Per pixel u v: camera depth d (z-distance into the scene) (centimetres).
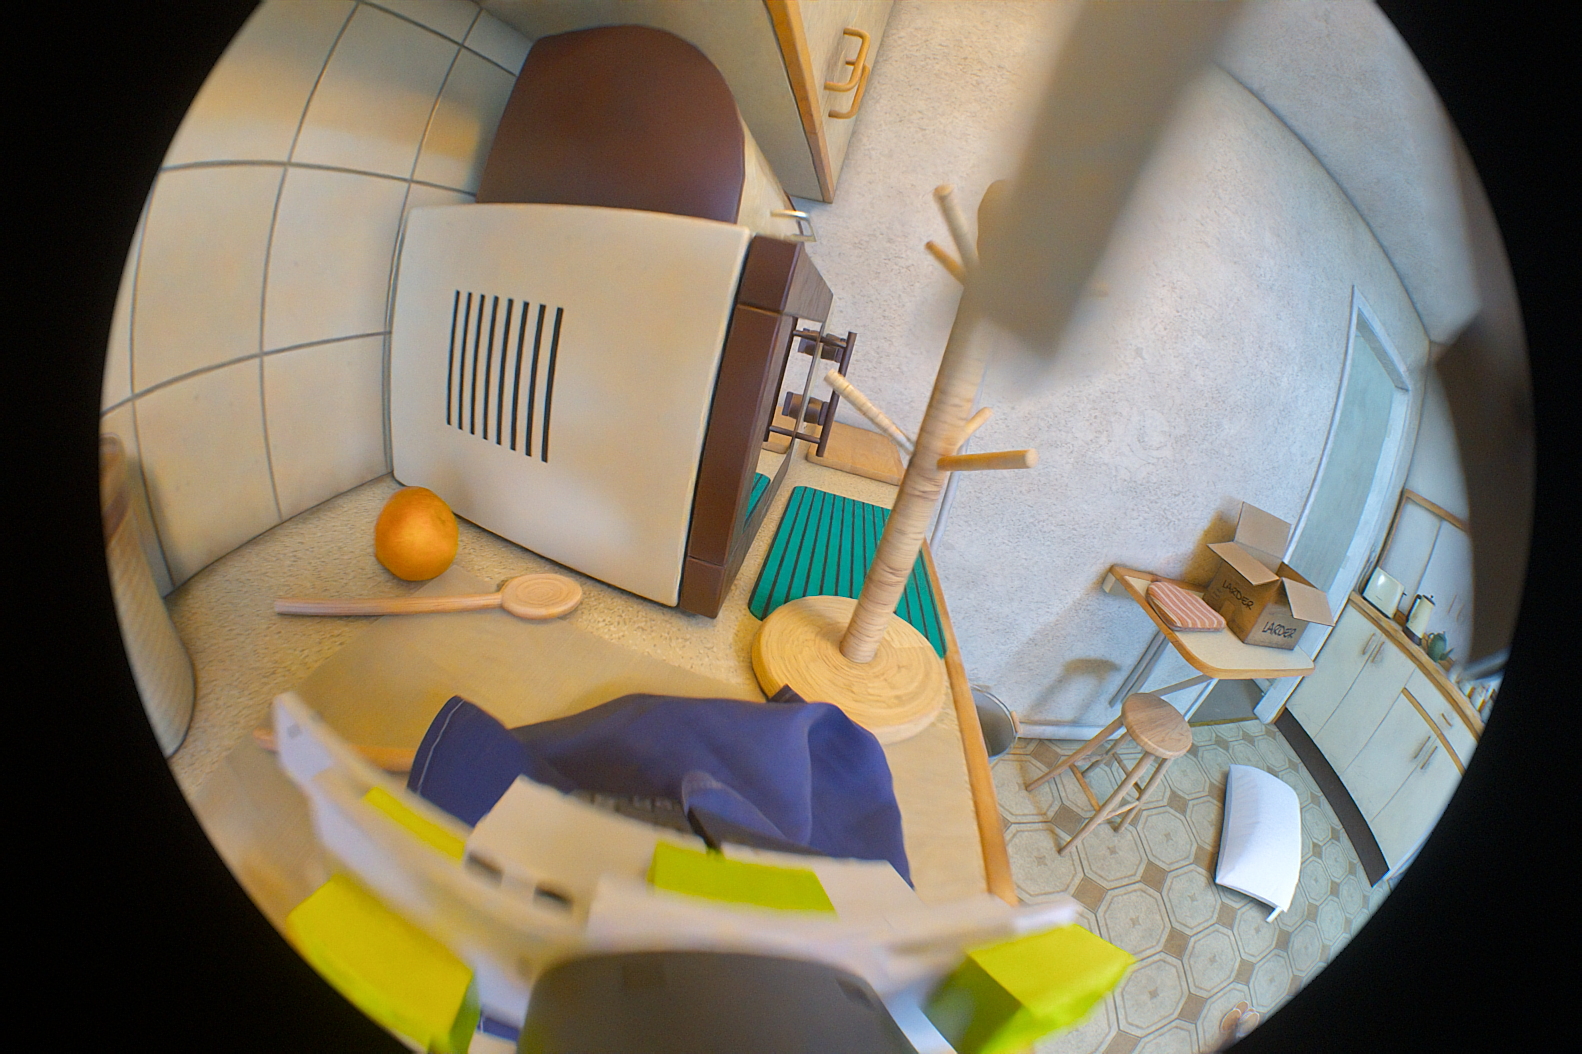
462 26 18.0
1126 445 101.4
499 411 27.5
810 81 40.4
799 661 28.0
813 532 50.9
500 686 19.6
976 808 20.3
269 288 12.9
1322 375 85.0
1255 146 68.1
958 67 78.7
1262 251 79.1
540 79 23.8
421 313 25.9
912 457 25.3
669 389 26.0
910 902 6.0
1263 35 33.4
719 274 23.9
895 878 7.0
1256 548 92.0
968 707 29.2
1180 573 110.0
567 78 23.9
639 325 25.1
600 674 23.8
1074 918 58.7
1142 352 94.3
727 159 25.8
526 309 25.2
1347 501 133.2
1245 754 111.2
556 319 25.3
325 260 18.1
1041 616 117.3
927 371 101.6
